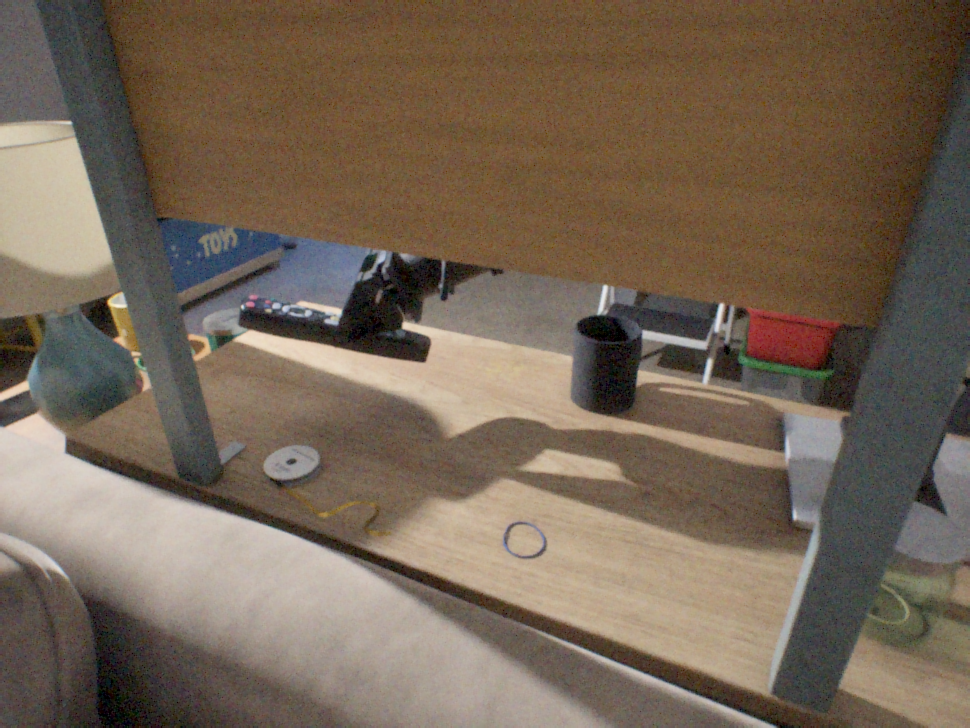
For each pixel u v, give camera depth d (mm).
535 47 370
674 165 366
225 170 514
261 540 555
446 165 428
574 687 436
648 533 620
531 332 2679
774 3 313
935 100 303
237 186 516
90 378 920
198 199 541
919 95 304
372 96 429
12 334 2437
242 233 3103
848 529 388
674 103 352
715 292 388
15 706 459
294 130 468
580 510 649
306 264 3414
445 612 488
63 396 910
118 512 594
